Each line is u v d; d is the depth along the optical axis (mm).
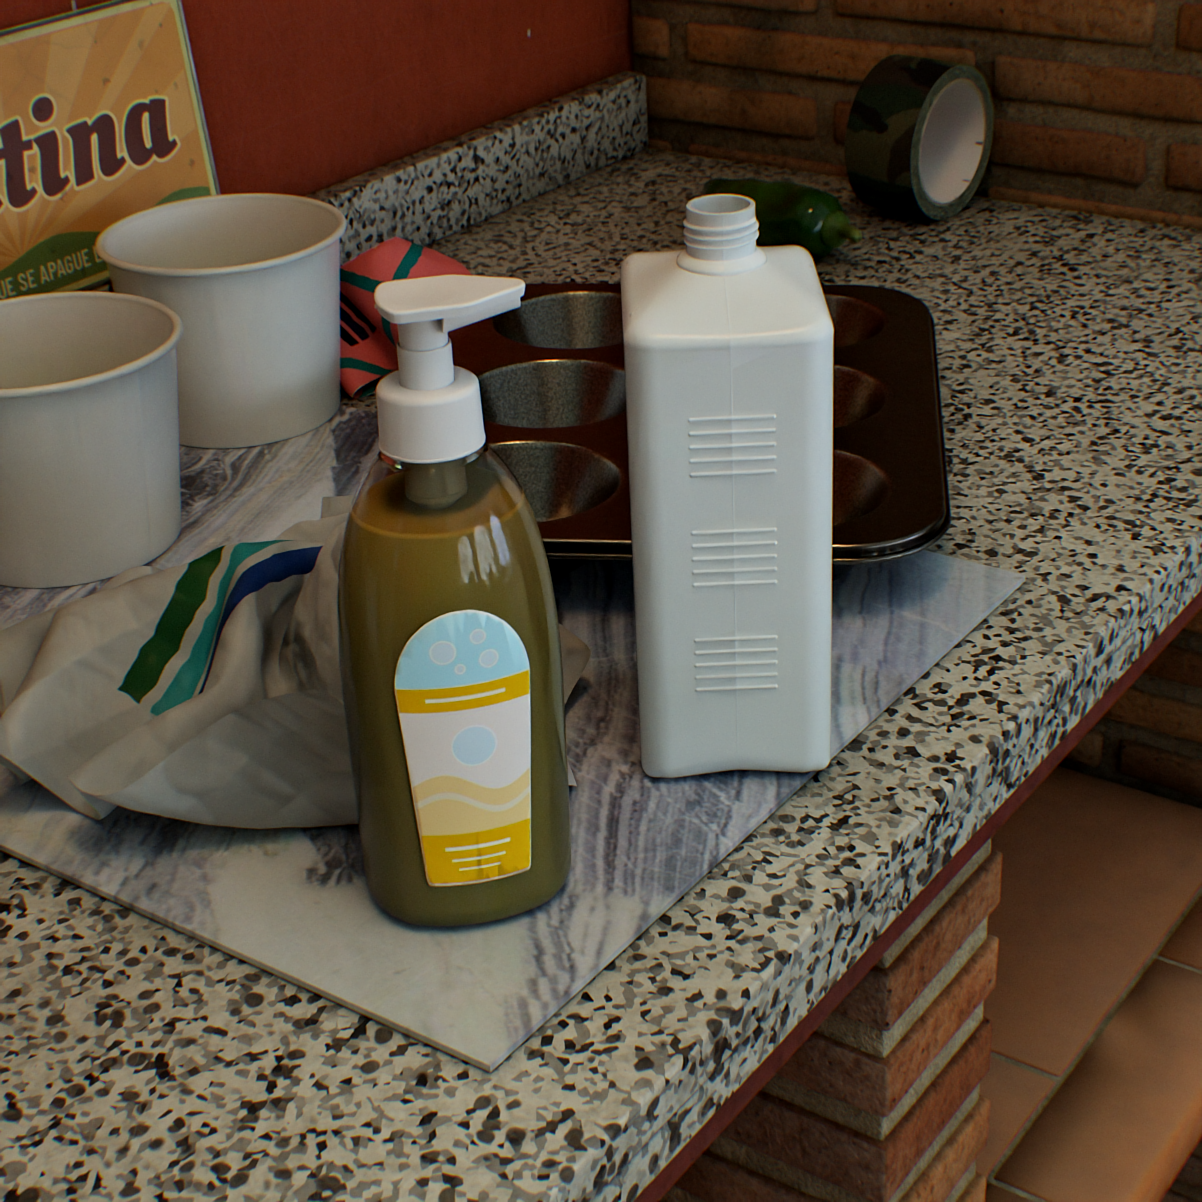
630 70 1576
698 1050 659
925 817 769
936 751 805
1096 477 1021
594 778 793
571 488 983
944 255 1328
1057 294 1254
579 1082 645
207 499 1037
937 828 781
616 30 1549
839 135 1486
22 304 1010
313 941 710
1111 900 1430
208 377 1070
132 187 1182
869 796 780
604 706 840
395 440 646
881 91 1354
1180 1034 1303
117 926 729
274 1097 646
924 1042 866
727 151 1550
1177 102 1332
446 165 1391
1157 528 968
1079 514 985
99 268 1171
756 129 1524
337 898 731
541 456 988
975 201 1425
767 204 1327
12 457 921
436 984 686
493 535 653
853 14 1443
